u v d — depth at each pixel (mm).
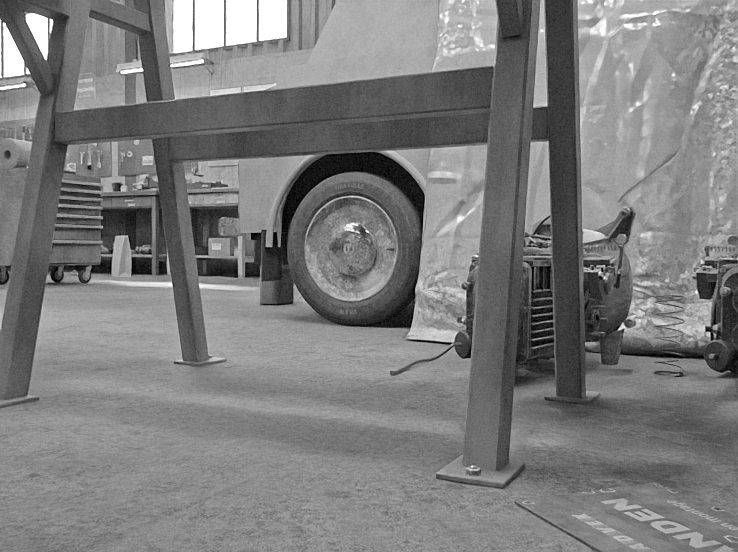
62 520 798
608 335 1941
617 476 972
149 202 7928
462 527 788
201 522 796
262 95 1244
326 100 1189
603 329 1937
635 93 2211
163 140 1756
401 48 2724
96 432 1180
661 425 1262
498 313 998
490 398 983
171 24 8997
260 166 3076
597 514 818
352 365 1889
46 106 1474
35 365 1845
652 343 2076
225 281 6733
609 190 2218
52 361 1912
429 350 2187
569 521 796
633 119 2202
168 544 736
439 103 1103
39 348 2157
